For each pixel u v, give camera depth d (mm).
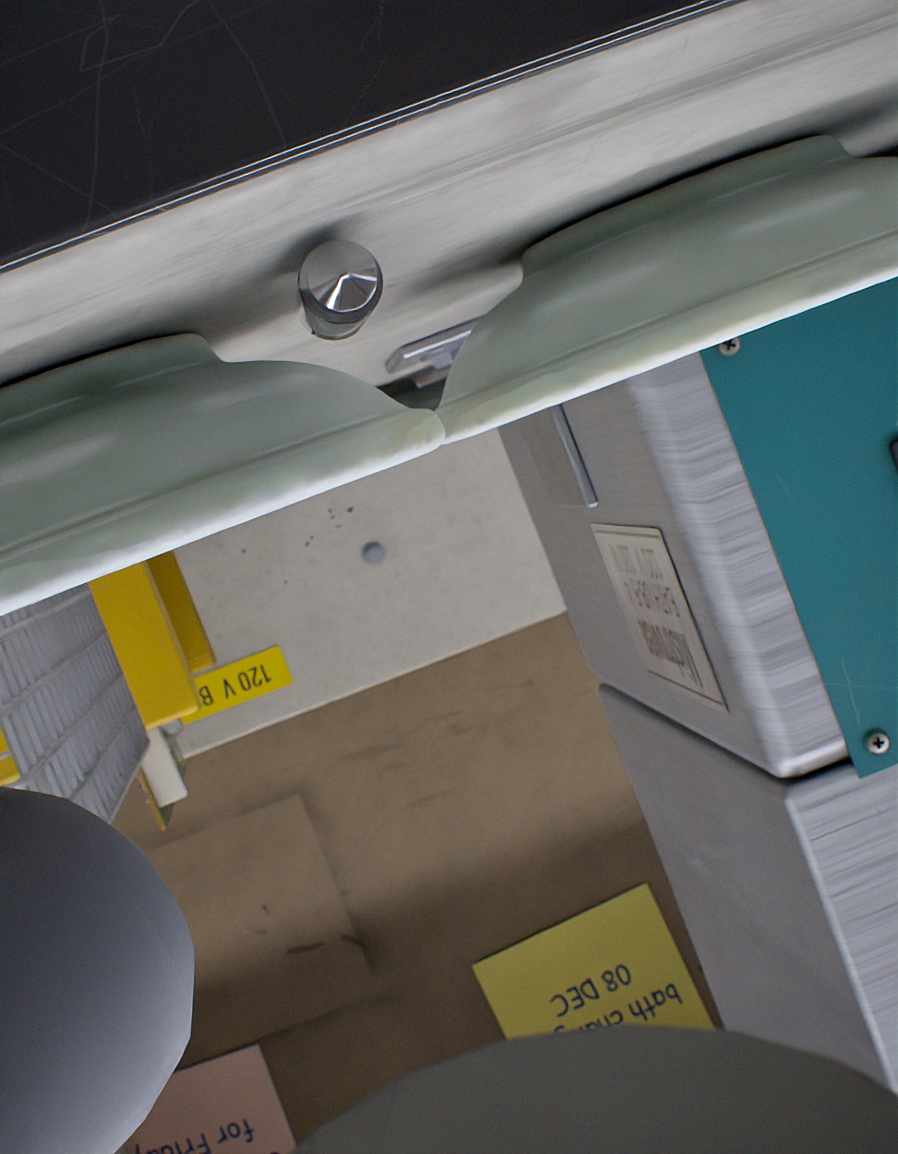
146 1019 122
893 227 273
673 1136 57
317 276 196
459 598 921
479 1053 60
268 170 158
